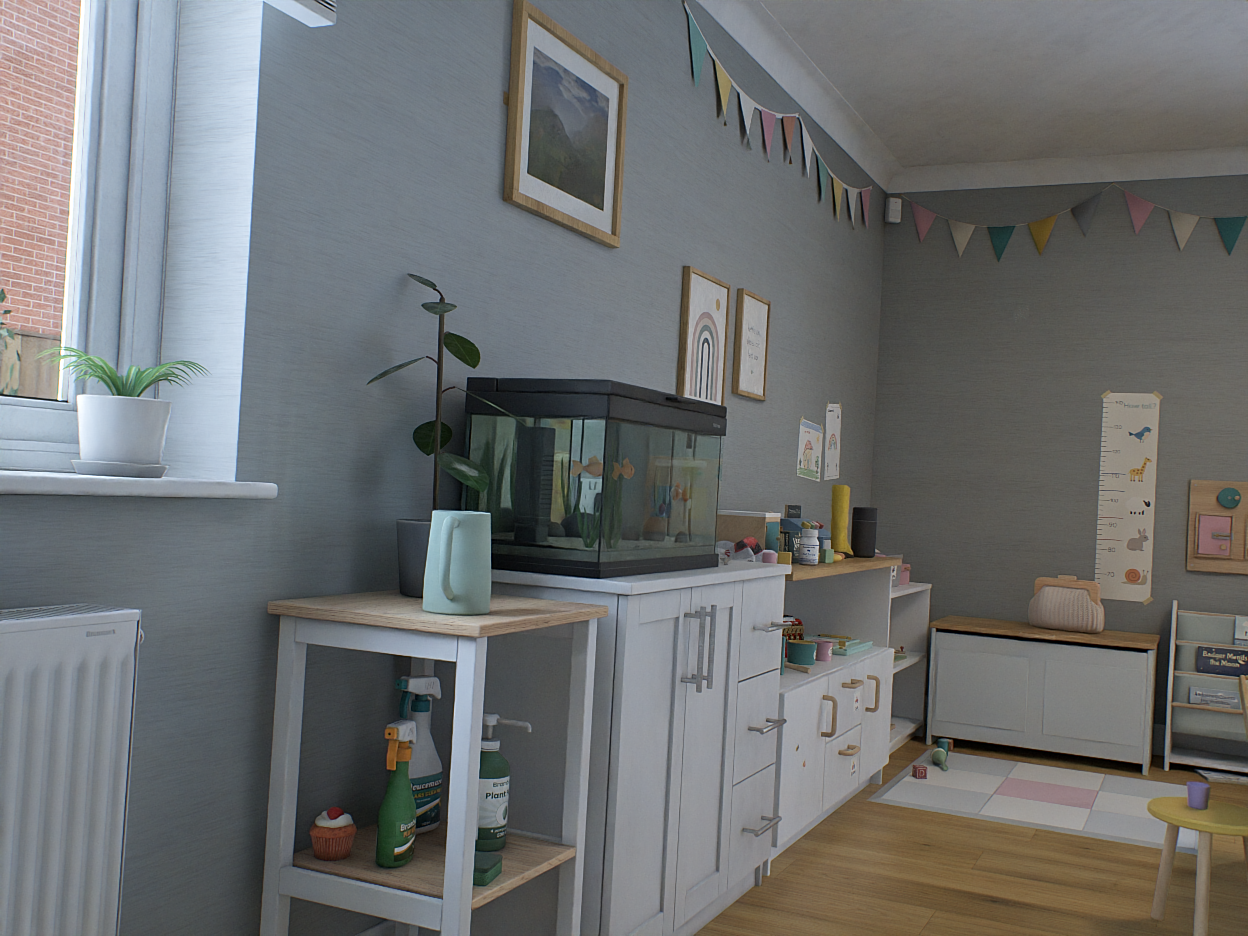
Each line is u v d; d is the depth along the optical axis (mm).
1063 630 4925
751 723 2879
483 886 1915
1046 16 3717
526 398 2341
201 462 1959
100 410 1728
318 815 2149
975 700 4865
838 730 3605
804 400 4593
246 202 1942
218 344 1954
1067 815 3903
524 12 2609
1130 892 3179
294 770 1978
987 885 3163
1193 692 4754
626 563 2367
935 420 5442
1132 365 5119
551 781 2280
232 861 1963
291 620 1967
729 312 3786
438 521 1927
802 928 2770
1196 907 2784
